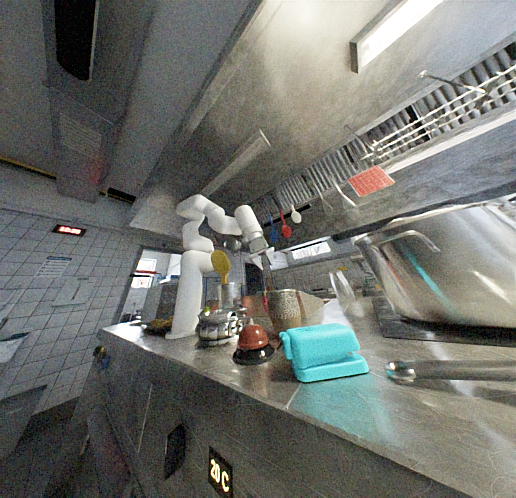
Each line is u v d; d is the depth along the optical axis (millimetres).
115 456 303
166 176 1534
